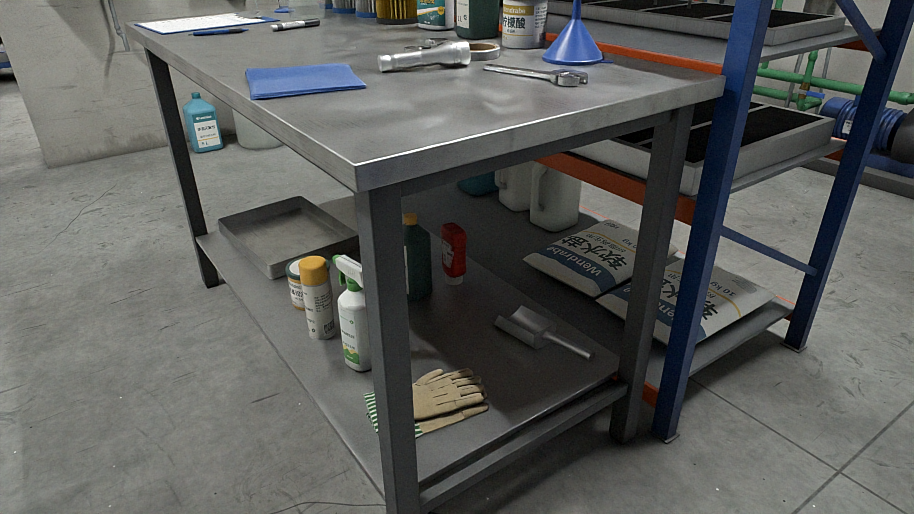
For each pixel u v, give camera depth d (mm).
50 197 2769
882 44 1340
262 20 1641
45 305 1984
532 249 2021
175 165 1845
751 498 1291
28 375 1677
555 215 2090
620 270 1769
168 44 1360
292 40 1383
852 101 2839
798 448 1410
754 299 1633
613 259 1792
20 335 1841
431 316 1550
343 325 1320
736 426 1473
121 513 1280
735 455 1394
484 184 2398
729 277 1693
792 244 2278
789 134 1342
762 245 1352
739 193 2700
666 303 1586
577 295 1772
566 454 1404
